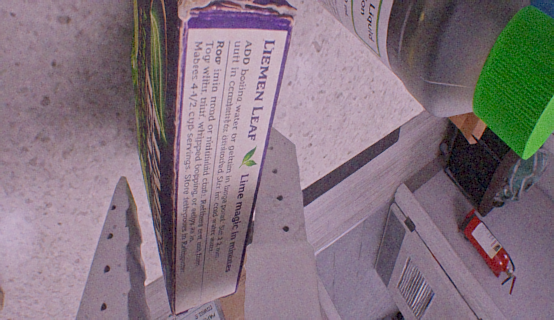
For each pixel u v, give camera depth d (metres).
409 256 2.653
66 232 0.155
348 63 0.199
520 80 0.067
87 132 0.136
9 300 0.156
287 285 0.074
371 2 0.095
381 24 0.094
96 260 0.091
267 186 0.107
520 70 0.067
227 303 1.820
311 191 1.989
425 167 2.723
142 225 0.180
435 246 2.359
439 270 2.347
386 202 2.663
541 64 0.064
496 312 1.976
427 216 2.449
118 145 0.147
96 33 0.118
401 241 2.715
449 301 2.295
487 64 0.073
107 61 0.125
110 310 0.081
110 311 0.080
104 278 0.087
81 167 0.142
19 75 0.109
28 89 0.113
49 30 0.108
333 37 0.182
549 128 0.075
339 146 0.238
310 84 0.191
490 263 2.084
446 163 2.558
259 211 0.100
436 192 2.584
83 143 0.137
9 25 0.100
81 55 0.118
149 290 1.703
